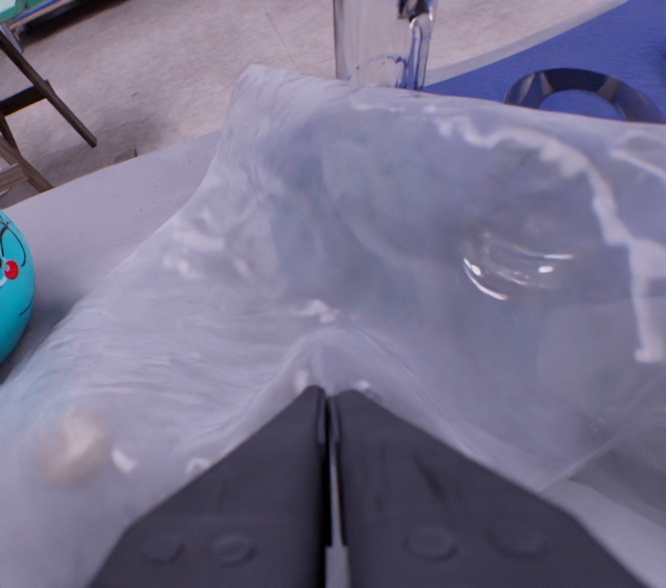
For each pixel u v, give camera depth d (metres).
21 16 2.995
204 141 0.314
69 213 0.319
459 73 0.273
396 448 0.060
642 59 0.226
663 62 0.221
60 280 0.282
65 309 0.267
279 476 0.058
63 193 0.337
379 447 0.062
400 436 0.064
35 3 3.088
